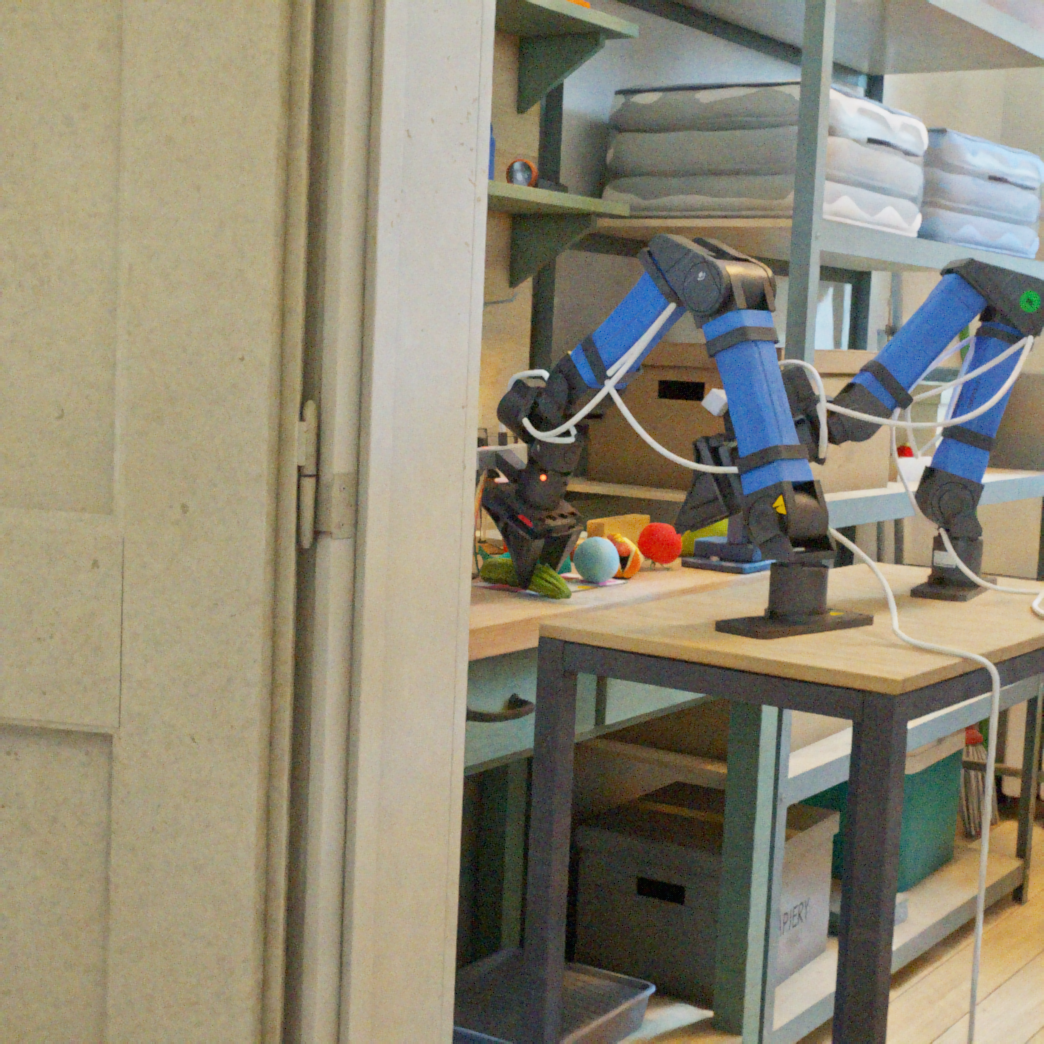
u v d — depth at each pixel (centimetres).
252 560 141.4
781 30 345.8
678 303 194.3
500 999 269.1
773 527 183.6
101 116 142.2
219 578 142.2
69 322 144.5
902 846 357.5
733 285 187.6
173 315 141.0
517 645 200.9
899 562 417.6
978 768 415.9
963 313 215.7
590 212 273.7
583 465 316.2
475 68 154.2
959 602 211.9
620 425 297.1
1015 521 480.8
